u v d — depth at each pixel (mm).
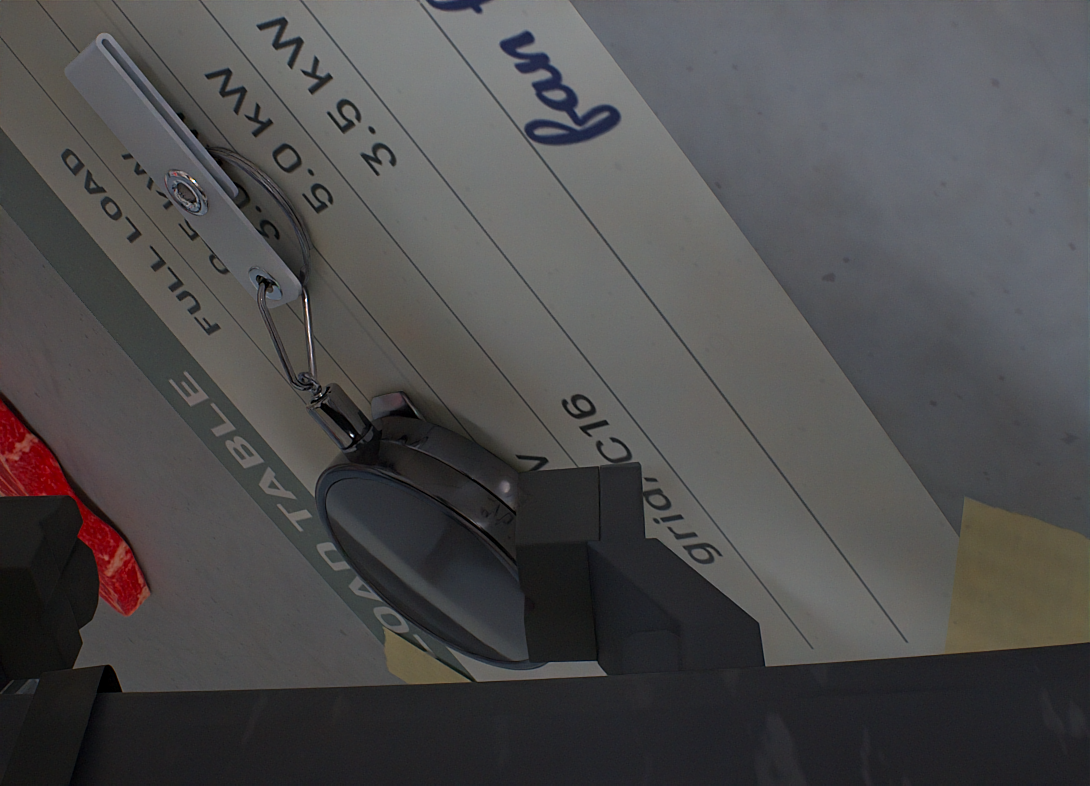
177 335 248
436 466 203
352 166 185
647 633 146
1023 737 118
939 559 168
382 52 166
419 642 274
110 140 217
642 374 178
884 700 123
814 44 130
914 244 139
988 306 139
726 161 147
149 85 193
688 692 127
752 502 182
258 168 197
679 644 144
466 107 164
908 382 152
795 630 196
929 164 132
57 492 328
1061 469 147
